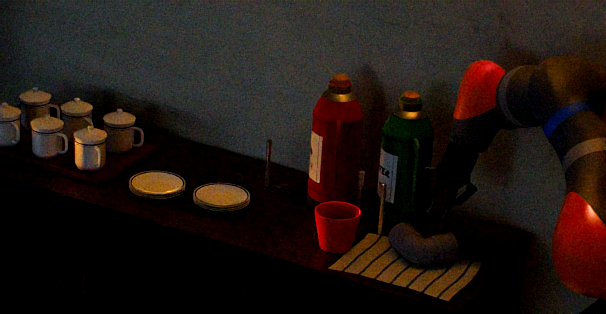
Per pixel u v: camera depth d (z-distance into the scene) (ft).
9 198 13.610
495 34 12.681
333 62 13.476
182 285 13.018
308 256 12.467
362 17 13.201
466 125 12.143
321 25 13.413
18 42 15.041
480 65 12.117
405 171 12.733
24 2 14.848
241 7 13.731
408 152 12.668
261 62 13.820
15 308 14.008
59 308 13.756
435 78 13.066
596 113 10.686
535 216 13.047
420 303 11.922
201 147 14.296
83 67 14.770
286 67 13.715
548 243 13.072
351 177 13.139
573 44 12.395
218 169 13.879
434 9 12.864
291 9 13.500
